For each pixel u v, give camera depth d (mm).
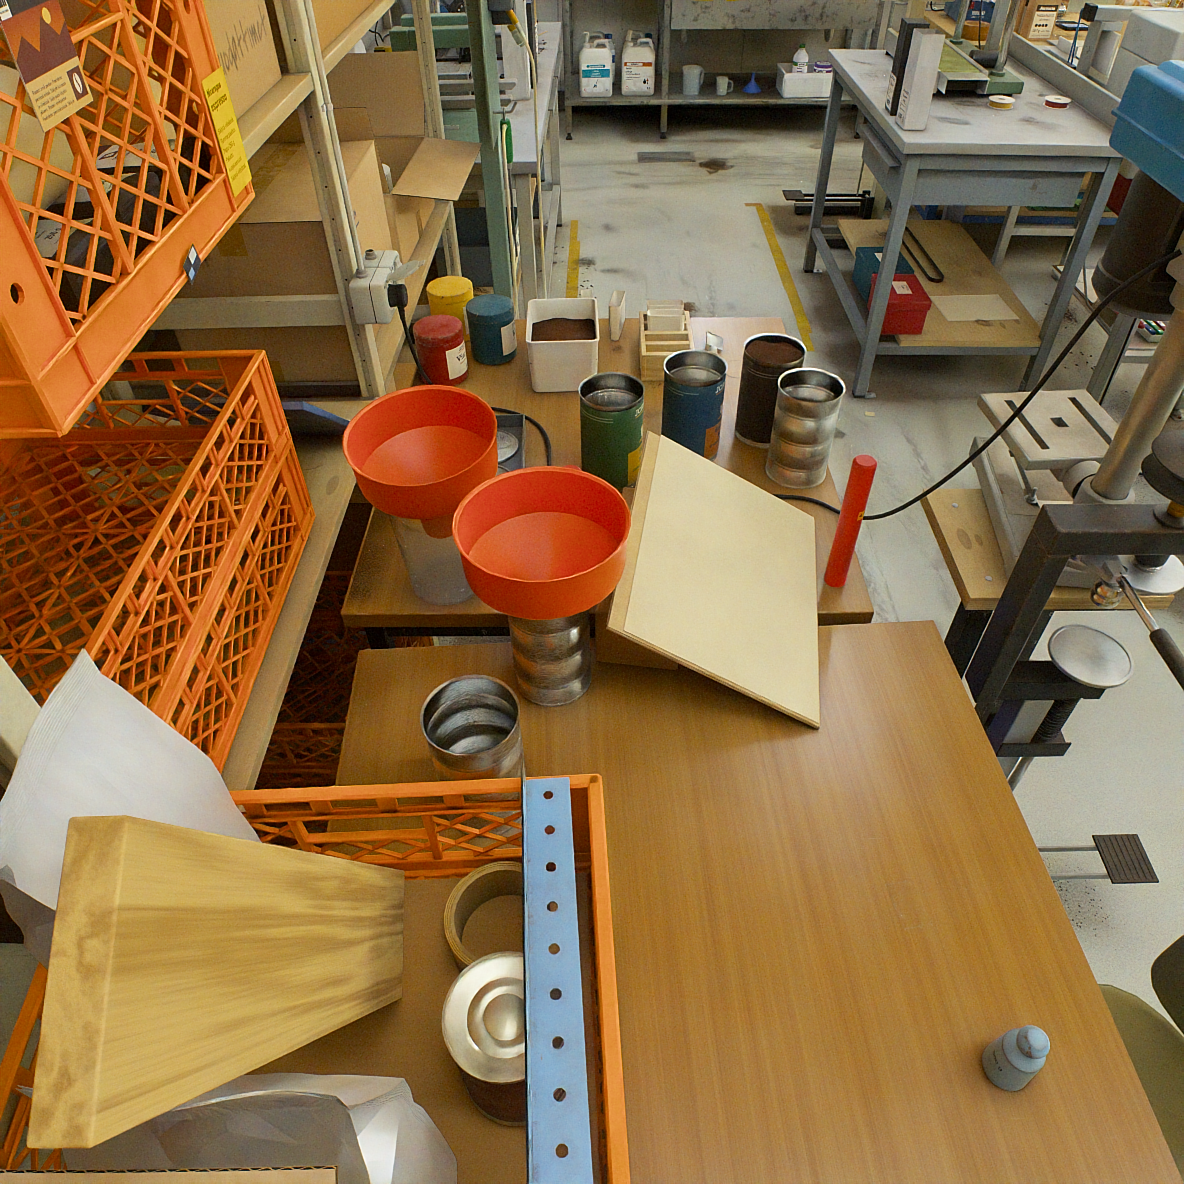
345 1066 640
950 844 935
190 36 662
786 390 1359
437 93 2042
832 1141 733
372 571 1264
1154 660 2071
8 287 460
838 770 1006
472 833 716
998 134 2356
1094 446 1151
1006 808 965
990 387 2971
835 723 1055
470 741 983
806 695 1063
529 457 1461
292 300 1415
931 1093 758
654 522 1129
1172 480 926
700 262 3728
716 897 897
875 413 2861
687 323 1680
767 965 845
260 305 1421
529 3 2559
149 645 814
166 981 298
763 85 5016
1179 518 956
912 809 967
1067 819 1767
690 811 971
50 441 1179
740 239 3902
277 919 411
